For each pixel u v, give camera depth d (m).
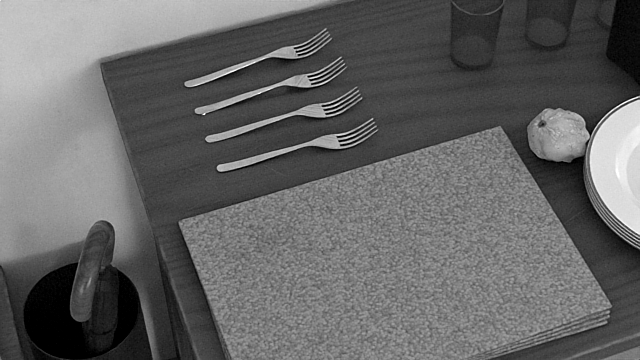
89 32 1.598
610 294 1.384
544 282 1.376
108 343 1.727
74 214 1.839
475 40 1.642
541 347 1.342
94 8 1.572
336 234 1.423
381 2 1.691
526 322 1.344
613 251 1.421
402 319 1.349
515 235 1.418
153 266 1.990
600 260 1.414
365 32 1.654
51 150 1.728
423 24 1.663
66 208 1.824
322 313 1.356
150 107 1.575
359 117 1.558
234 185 1.492
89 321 1.641
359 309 1.358
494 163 1.487
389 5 1.687
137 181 1.504
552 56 1.622
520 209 1.442
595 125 1.544
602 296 1.363
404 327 1.343
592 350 1.339
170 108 1.573
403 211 1.443
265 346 1.330
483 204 1.448
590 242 1.430
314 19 1.672
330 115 1.558
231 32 1.658
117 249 1.930
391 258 1.401
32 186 1.767
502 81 1.594
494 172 1.478
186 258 1.425
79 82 1.655
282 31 1.658
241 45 1.642
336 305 1.362
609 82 1.591
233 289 1.377
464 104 1.570
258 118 1.560
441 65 1.614
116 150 1.772
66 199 1.810
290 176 1.500
